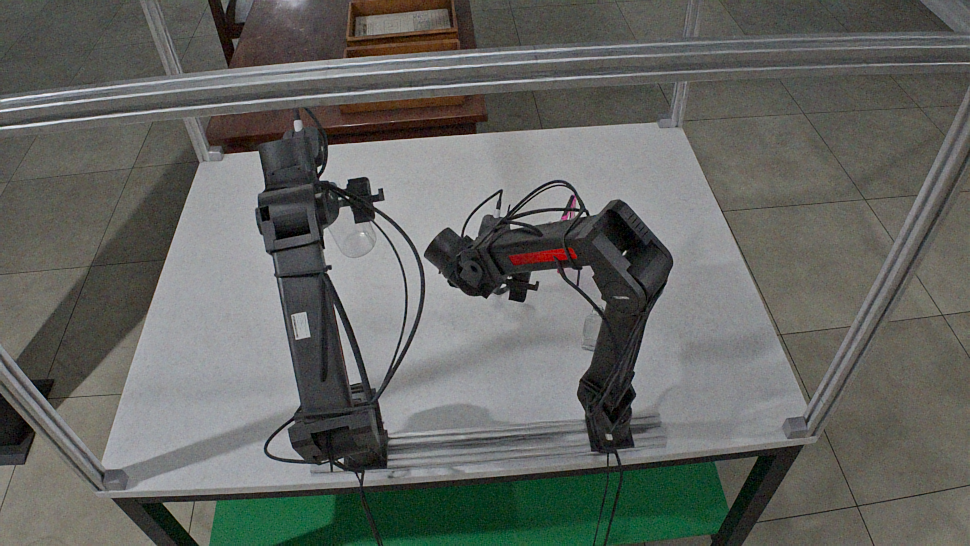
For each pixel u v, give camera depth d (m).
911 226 0.806
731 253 1.432
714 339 1.278
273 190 0.786
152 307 1.379
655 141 1.712
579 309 1.341
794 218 2.575
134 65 3.592
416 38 2.036
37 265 2.533
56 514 1.821
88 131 3.164
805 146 2.888
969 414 1.946
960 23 0.680
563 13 3.792
